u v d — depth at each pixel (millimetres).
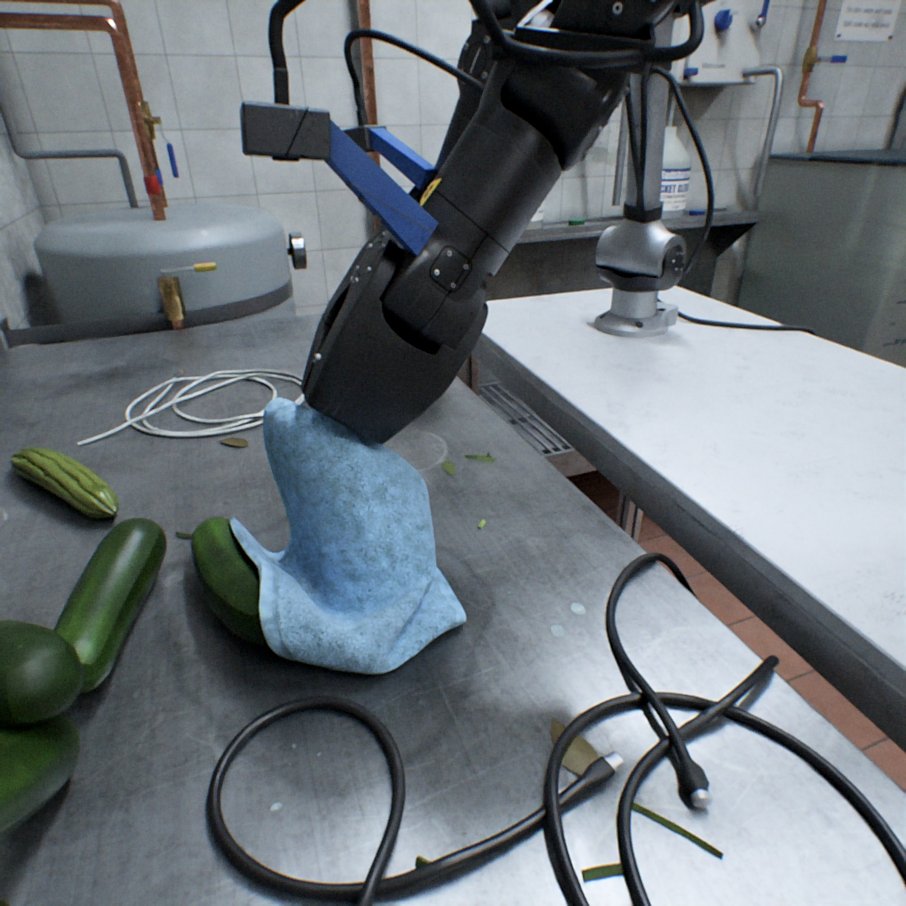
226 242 1118
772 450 570
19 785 277
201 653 413
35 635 313
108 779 335
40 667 299
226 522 481
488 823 311
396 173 1674
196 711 373
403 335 391
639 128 758
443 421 724
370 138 664
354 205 1671
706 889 283
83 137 1392
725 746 347
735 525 467
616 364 773
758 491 509
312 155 309
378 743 352
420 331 384
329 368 373
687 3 318
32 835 309
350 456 414
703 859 295
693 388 702
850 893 281
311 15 1447
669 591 461
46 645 308
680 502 516
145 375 870
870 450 567
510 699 377
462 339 395
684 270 837
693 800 312
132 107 1056
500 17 583
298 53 1471
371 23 1498
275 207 1601
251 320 1202
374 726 355
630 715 366
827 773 328
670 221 1856
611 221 1941
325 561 434
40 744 299
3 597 465
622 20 326
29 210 1317
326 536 426
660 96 737
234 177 1537
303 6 1434
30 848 304
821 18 1877
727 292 2294
